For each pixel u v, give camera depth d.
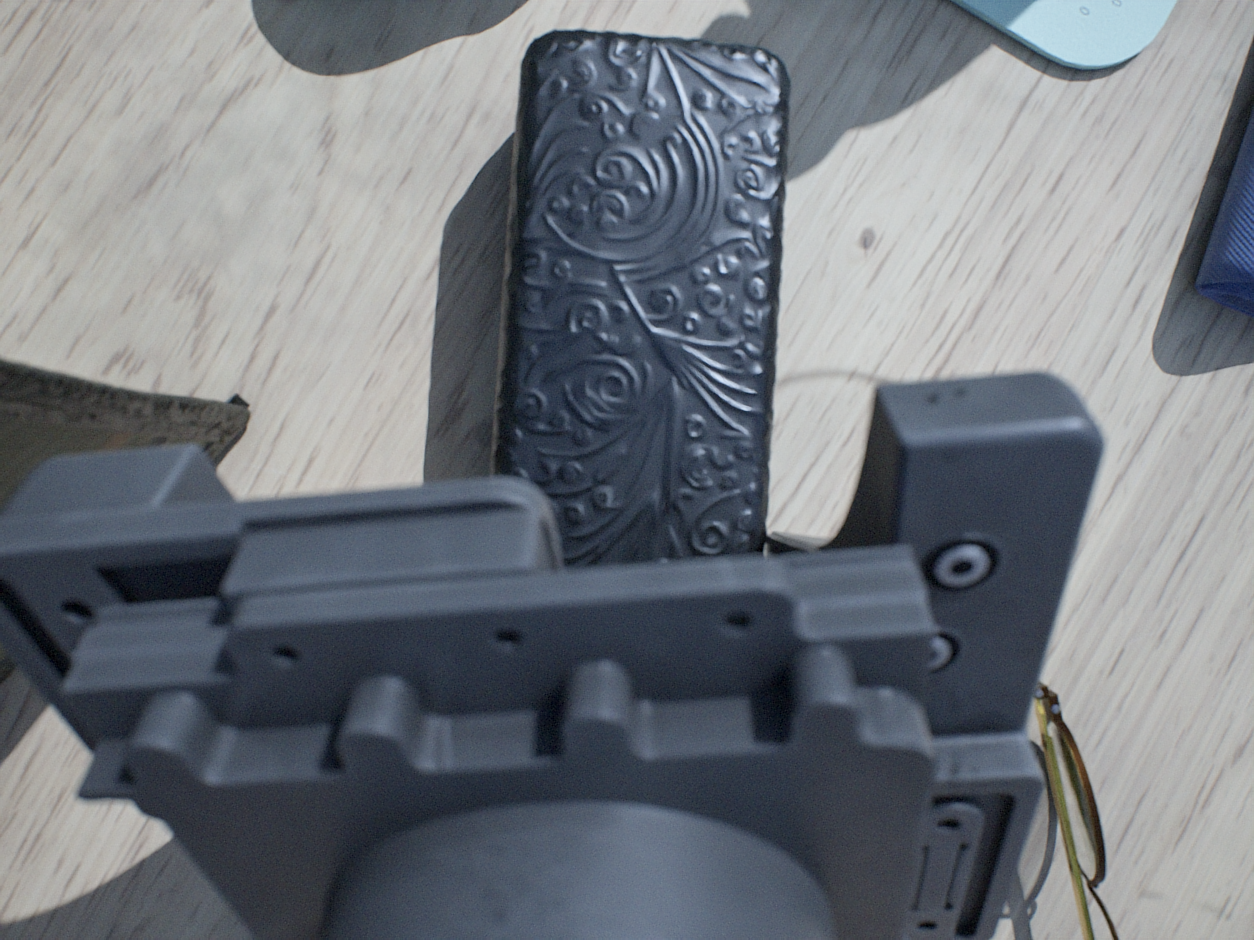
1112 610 0.240
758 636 0.081
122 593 0.097
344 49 0.234
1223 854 0.239
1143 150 0.244
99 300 0.229
